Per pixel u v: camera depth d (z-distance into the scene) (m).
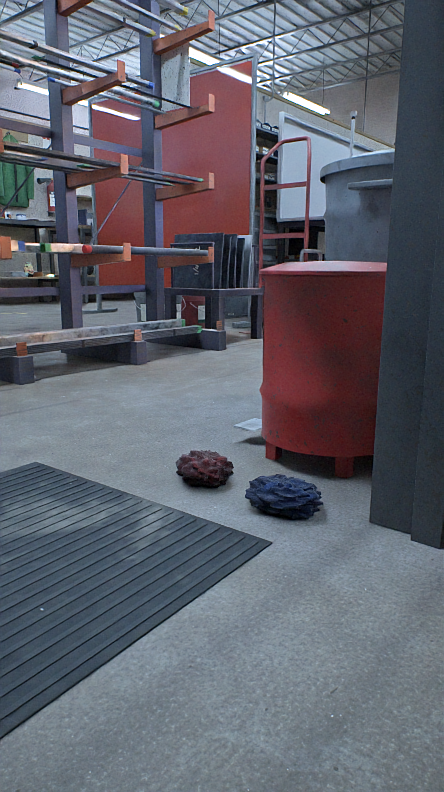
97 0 6.989
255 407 1.702
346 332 1.054
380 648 0.625
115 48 8.493
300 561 0.809
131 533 0.882
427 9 0.749
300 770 0.472
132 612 0.681
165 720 0.523
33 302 6.637
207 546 0.841
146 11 2.529
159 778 0.464
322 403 1.086
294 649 0.622
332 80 9.784
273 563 0.803
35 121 9.705
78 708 0.537
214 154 4.035
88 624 0.658
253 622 0.669
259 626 0.662
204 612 0.688
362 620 0.674
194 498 1.028
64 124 2.475
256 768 0.474
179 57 2.776
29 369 2.017
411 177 0.799
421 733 0.511
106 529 0.896
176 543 0.852
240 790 0.454
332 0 6.866
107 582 0.746
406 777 0.466
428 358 0.808
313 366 1.082
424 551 0.840
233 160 3.942
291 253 5.825
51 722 0.520
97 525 0.910
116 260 2.409
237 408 1.689
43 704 0.537
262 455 1.266
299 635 0.646
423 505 0.851
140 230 4.627
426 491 0.844
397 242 0.827
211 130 4.016
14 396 1.826
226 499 1.024
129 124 4.504
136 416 1.591
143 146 2.938
